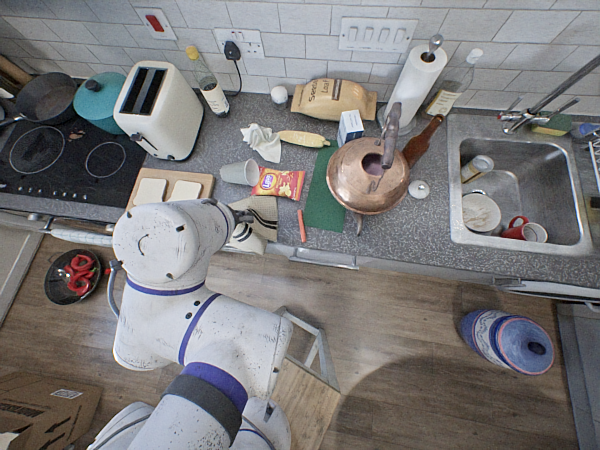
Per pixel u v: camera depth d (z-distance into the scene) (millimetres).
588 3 523
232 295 1569
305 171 794
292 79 823
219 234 340
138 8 662
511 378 1353
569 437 1266
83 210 798
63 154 860
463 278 1249
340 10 599
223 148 838
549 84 711
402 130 804
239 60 781
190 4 638
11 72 910
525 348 1079
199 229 281
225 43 708
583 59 633
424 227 716
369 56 703
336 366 1416
